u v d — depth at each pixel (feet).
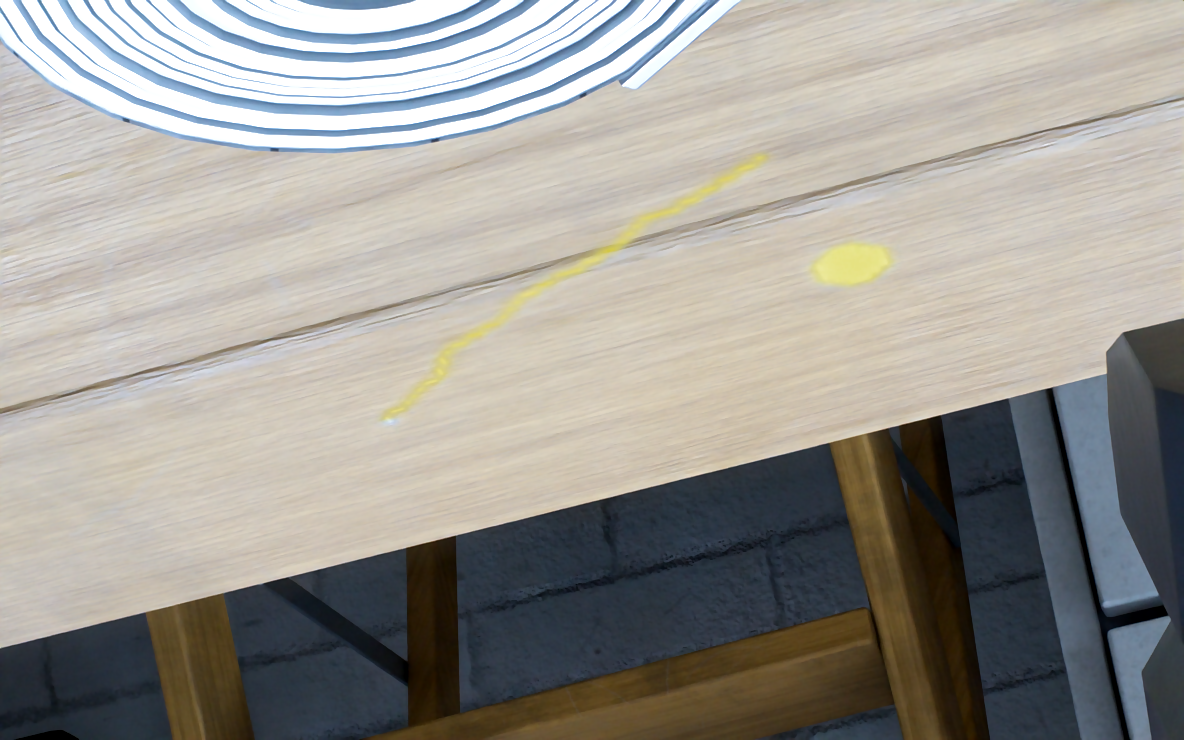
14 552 0.842
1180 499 0.207
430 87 0.552
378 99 0.553
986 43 0.666
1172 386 0.203
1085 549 4.591
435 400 0.791
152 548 0.852
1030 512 6.282
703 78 0.663
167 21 0.520
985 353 0.810
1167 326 0.212
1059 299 0.786
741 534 6.459
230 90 0.544
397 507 0.850
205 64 0.534
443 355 0.765
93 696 6.776
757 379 0.806
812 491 6.450
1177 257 0.774
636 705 4.801
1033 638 6.171
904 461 5.397
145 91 0.538
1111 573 4.455
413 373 0.775
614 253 0.736
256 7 0.520
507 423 0.809
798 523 6.430
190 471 0.810
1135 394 0.213
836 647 4.704
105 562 0.857
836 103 0.681
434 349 0.764
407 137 0.563
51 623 0.892
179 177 0.671
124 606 0.888
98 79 0.533
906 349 0.801
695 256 0.738
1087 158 0.719
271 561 0.872
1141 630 4.407
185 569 0.869
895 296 0.772
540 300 0.748
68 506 0.819
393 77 0.546
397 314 0.748
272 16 0.523
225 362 0.758
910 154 0.706
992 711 6.135
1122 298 0.791
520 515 0.866
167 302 0.723
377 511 0.850
